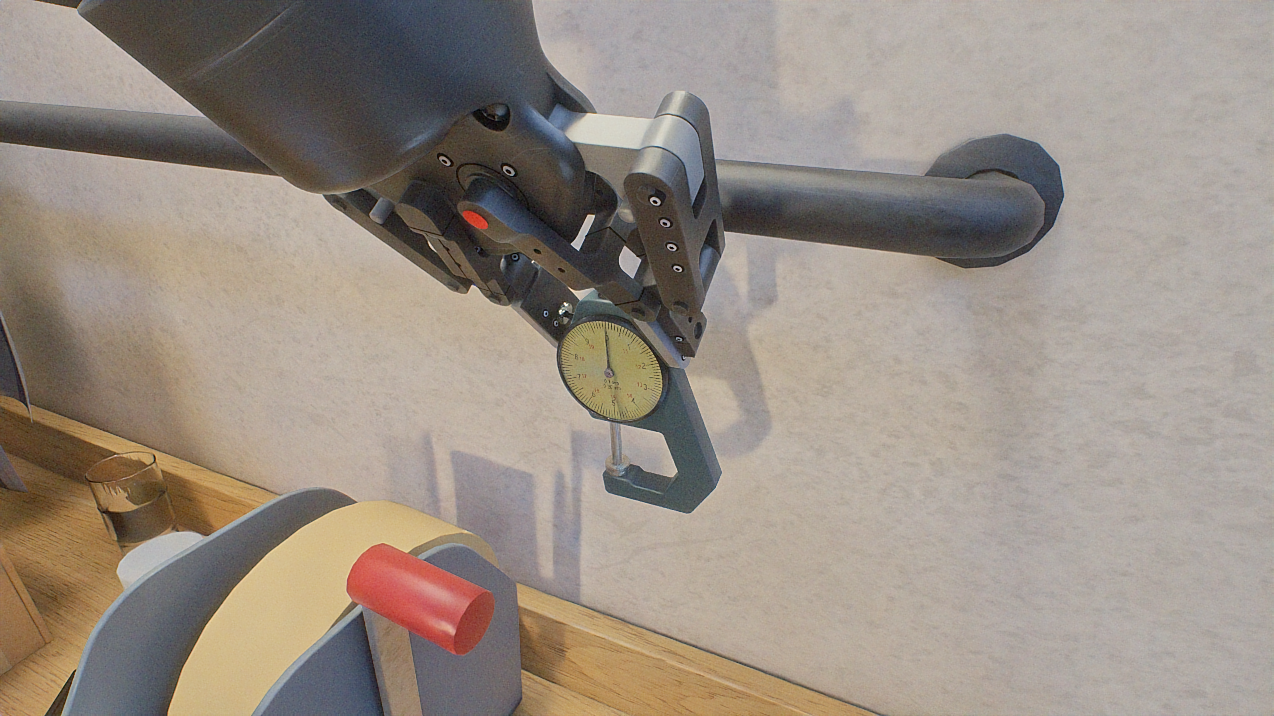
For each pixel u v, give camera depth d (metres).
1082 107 0.202
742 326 0.281
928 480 0.276
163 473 0.522
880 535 0.297
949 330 0.247
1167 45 0.189
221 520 0.516
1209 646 0.257
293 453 0.467
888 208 0.174
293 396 0.438
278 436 0.466
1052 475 0.254
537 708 0.403
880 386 0.267
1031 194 0.176
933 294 0.244
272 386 0.443
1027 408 0.247
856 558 0.307
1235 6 0.180
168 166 0.391
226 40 0.092
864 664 0.333
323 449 0.450
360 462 0.438
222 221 0.392
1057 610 0.277
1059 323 0.230
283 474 0.485
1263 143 0.189
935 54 0.212
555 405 0.345
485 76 0.112
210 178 0.380
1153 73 0.192
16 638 0.410
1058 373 0.237
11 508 0.561
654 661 0.370
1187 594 0.252
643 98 0.257
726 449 0.312
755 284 0.271
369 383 0.400
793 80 0.232
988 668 0.303
